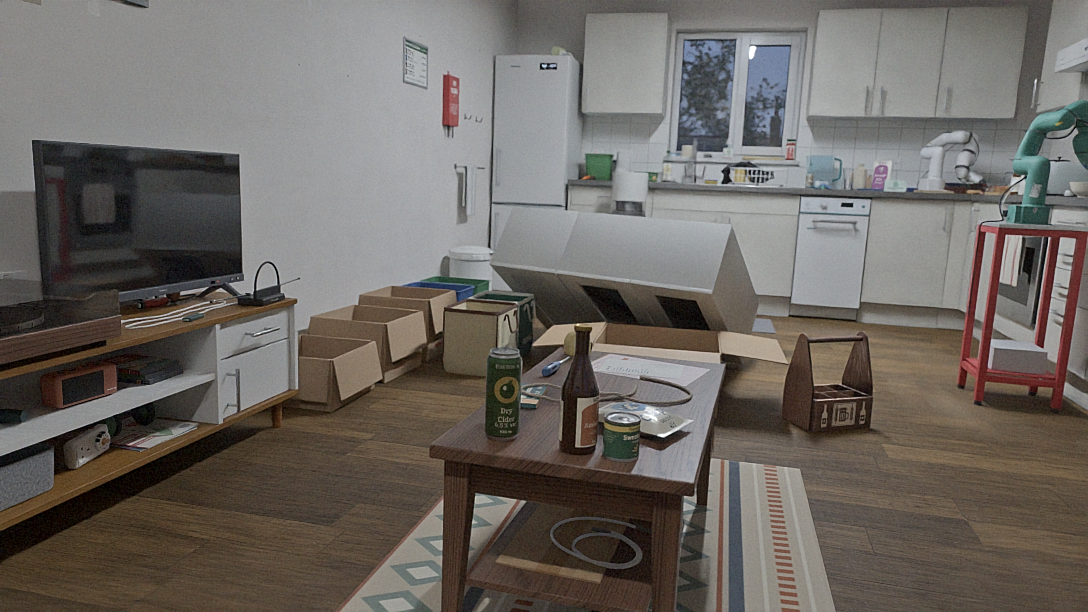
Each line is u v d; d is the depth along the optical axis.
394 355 3.266
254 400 2.469
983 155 5.373
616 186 5.157
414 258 4.472
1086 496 2.338
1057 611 1.681
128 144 2.352
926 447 2.721
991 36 4.982
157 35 2.433
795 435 2.790
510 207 5.659
